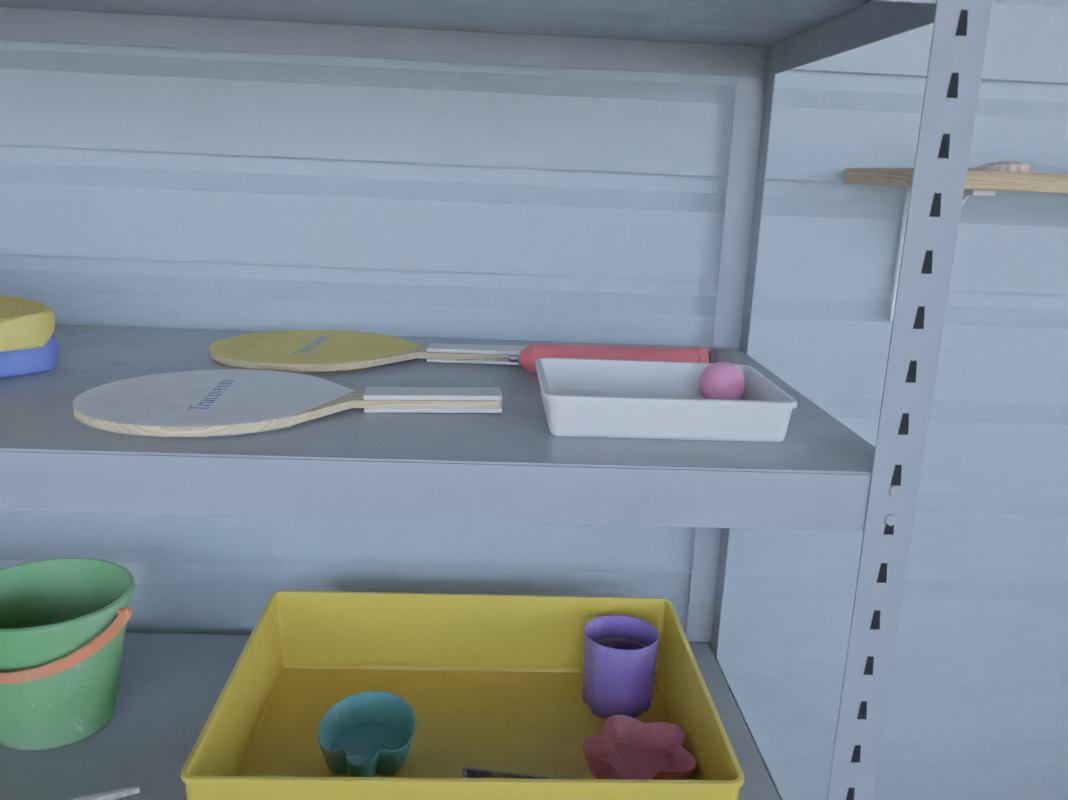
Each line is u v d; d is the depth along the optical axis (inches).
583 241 45.24
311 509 26.11
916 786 53.72
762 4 31.91
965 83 23.99
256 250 44.63
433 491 26.14
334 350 38.45
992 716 52.80
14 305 34.02
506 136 43.87
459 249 45.05
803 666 51.98
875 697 28.29
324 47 41.27
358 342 40.33
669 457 27.24
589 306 46.21
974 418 48.51
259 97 42.97
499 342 44.03
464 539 48.73
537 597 44.76
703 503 26.59
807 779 53.28
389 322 45.79
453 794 31.31
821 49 35.22
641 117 43.95
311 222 44.44
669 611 44.10
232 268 45.43
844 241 45.82
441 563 49.70
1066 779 54.07
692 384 34.03
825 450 28.66
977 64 23.89
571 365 33.74
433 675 44.63
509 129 43.80
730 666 51.73
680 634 41.74
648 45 41.87
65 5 39.03
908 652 51.53
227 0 35.97
